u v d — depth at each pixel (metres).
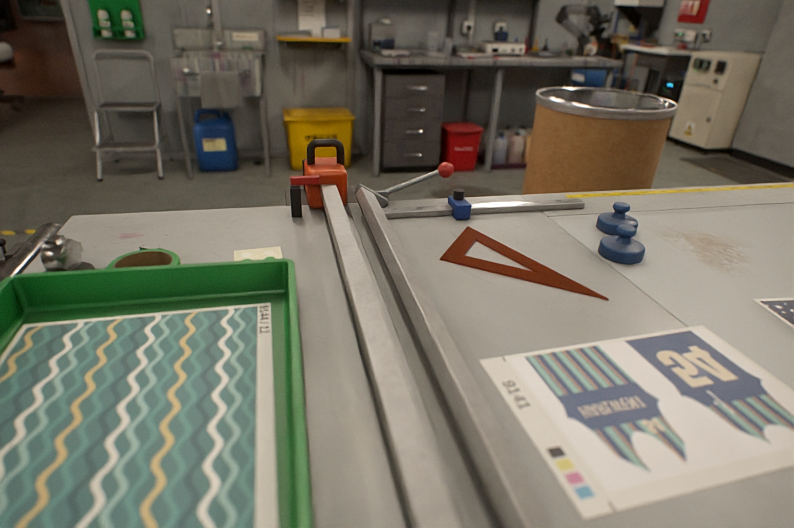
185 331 0.613
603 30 3.859
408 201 1.045
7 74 6.088
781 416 0.524
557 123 2.072
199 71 3.427
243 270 0.682
